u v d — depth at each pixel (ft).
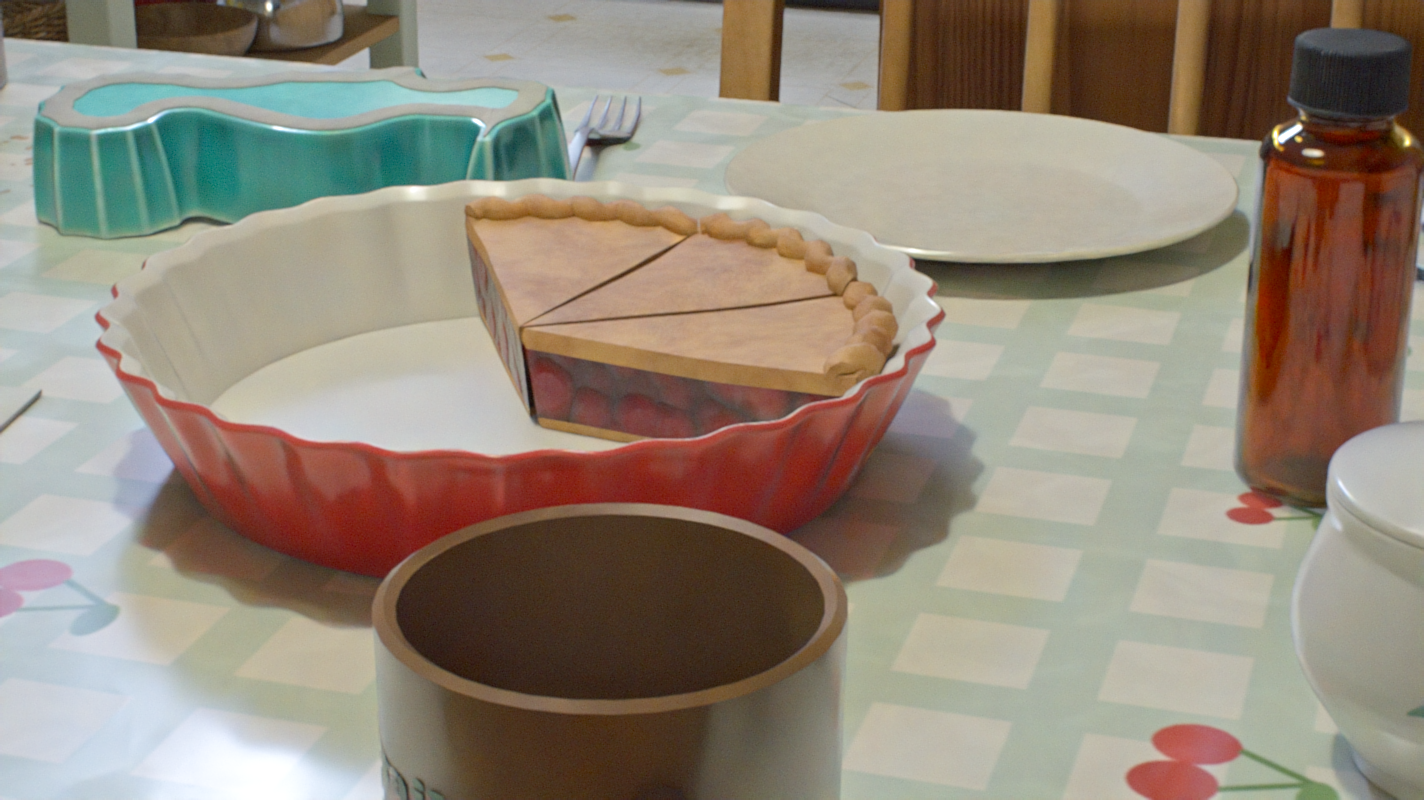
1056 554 2.248
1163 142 3.292
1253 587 2.188
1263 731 1.953
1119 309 2.848
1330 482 1.839
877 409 2.247
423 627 1.520
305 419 2.471
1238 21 5.081
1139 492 2.375
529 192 2.763
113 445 2.471
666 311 2.470
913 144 3.357
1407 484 1.793
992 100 5.283
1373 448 1.861
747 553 1.555
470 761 1.374
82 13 9.339
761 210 2.692
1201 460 2.447
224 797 1.856
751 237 2.621
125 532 2.284
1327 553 1.836
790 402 2.319
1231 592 2.178
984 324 2.800
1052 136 3.362
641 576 1.591
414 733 1.401
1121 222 3.093
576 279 2.554
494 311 2.626
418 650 1.517
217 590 2.174
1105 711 1.981
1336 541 1.827
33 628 2.107
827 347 2.355
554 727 1.346
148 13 10.836
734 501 2.172
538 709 1.344
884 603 2.156
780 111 3.623
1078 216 3.114
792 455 2.185
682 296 2.506
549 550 1.578
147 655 2.063
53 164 3.052
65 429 2.508
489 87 3.112
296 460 2.106
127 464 2.428
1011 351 2.722
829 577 1.486
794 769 1.407
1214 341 2.753
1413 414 2.559
